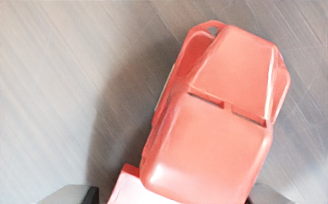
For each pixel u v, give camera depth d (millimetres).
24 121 105
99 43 102
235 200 73
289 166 103
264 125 77
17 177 107
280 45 100
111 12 101
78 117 104
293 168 103
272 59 79
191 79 79
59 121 105
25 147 106
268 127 75
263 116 78
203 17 100
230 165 72
